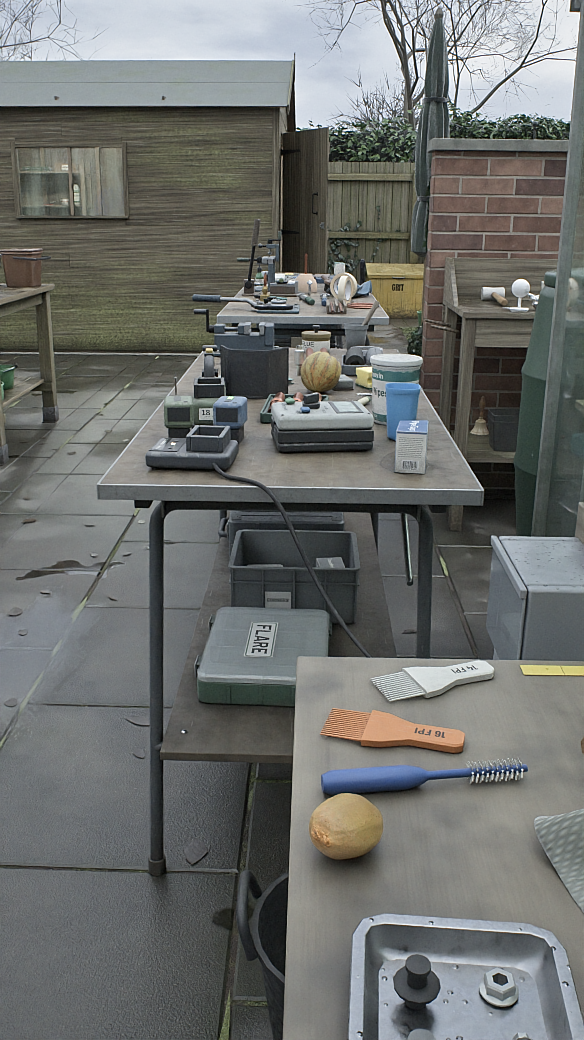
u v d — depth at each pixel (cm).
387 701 86.0
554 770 75.4
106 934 157.0
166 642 264.8
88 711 227.7
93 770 203.6
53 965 150.3
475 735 80.4
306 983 54.2
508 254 381.8
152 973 149.0
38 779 200.1
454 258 376.6
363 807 64.1
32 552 333.5
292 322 313.2
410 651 260.7
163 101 736.8
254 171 749.6
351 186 1098.8
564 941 57.4
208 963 151.2
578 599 99.6
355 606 205.9
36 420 543.0
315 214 784.2
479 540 349.7
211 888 168.2
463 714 83.8
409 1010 52.0
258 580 205.1
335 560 211.3
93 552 333.0
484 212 376.5
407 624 277.8
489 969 54.9
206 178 752.3
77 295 786.0
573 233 197.5
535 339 231.6
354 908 60.2
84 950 153.5
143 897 165.8
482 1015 51.7
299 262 820.6
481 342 336.3
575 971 55.1
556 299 202.2
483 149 366.1
